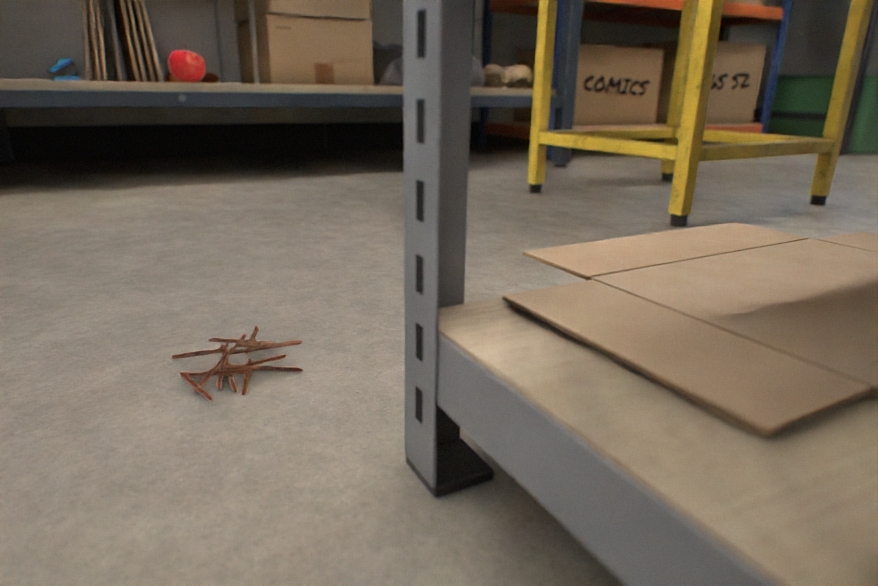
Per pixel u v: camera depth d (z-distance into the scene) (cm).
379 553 29.6
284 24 140.6
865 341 28.7
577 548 30.1
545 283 71.3
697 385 24.1
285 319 59.0
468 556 29.5
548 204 120.6
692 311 32.2
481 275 74.0
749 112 241.7
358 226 98.9
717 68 227.8
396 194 129.1
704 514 17.6
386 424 40.9
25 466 35.8
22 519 31.5
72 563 28.7
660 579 18.9
